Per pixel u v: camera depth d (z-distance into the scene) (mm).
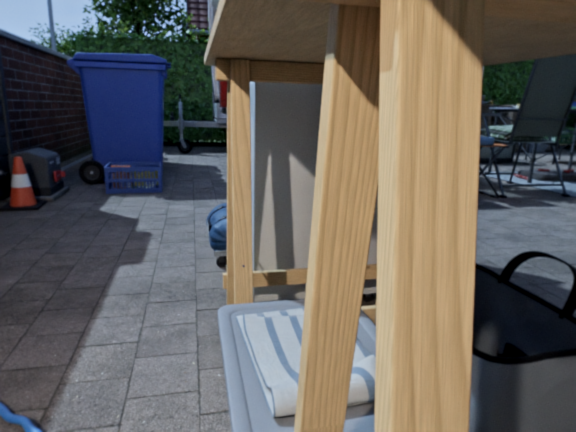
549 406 612
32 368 1057
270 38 647
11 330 1229
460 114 186
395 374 191
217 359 1112
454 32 182
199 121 6166
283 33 600
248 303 892
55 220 2386
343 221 300
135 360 1099
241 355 712
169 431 863
